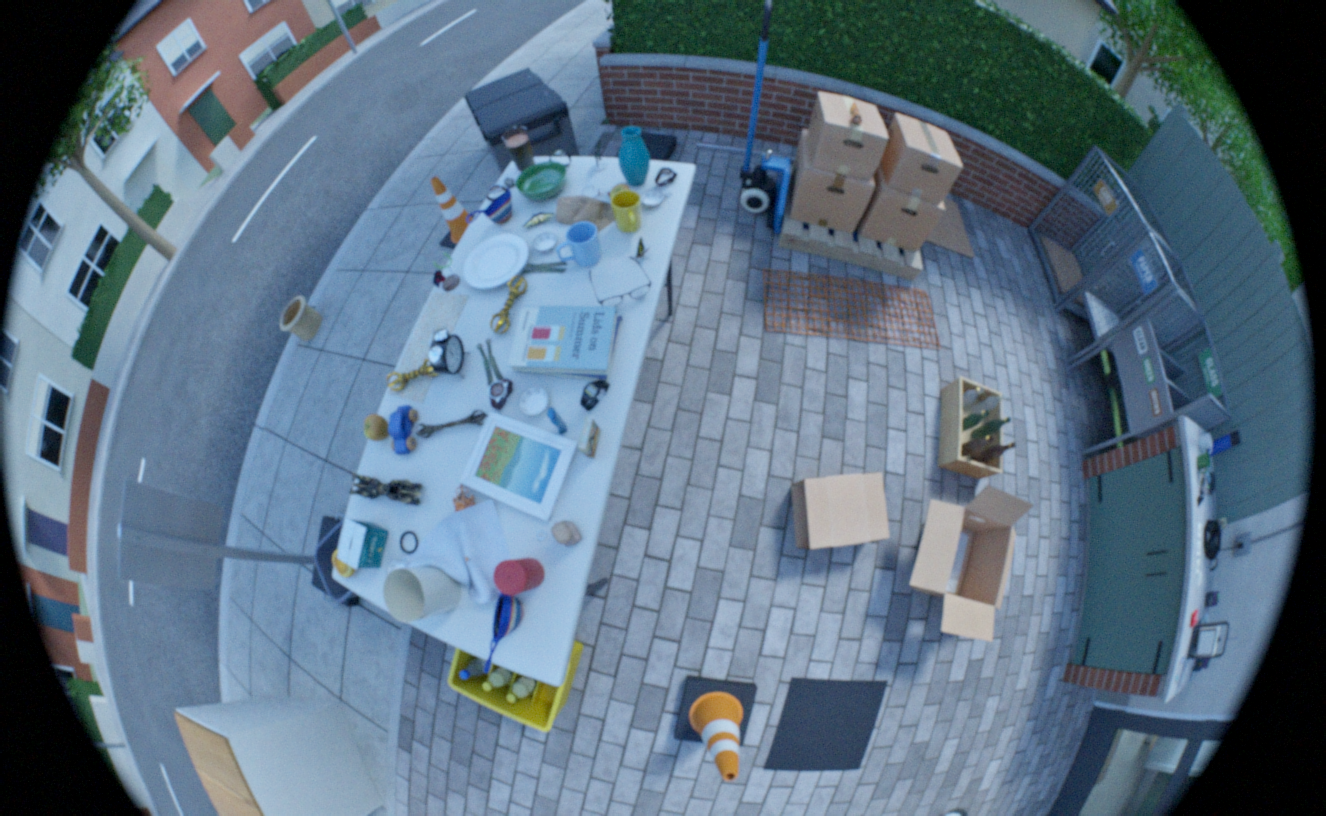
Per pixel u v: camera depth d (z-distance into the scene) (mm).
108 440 1898
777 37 1611
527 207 1094
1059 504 1334
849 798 982
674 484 1521
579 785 1091
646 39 1802
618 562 1425
